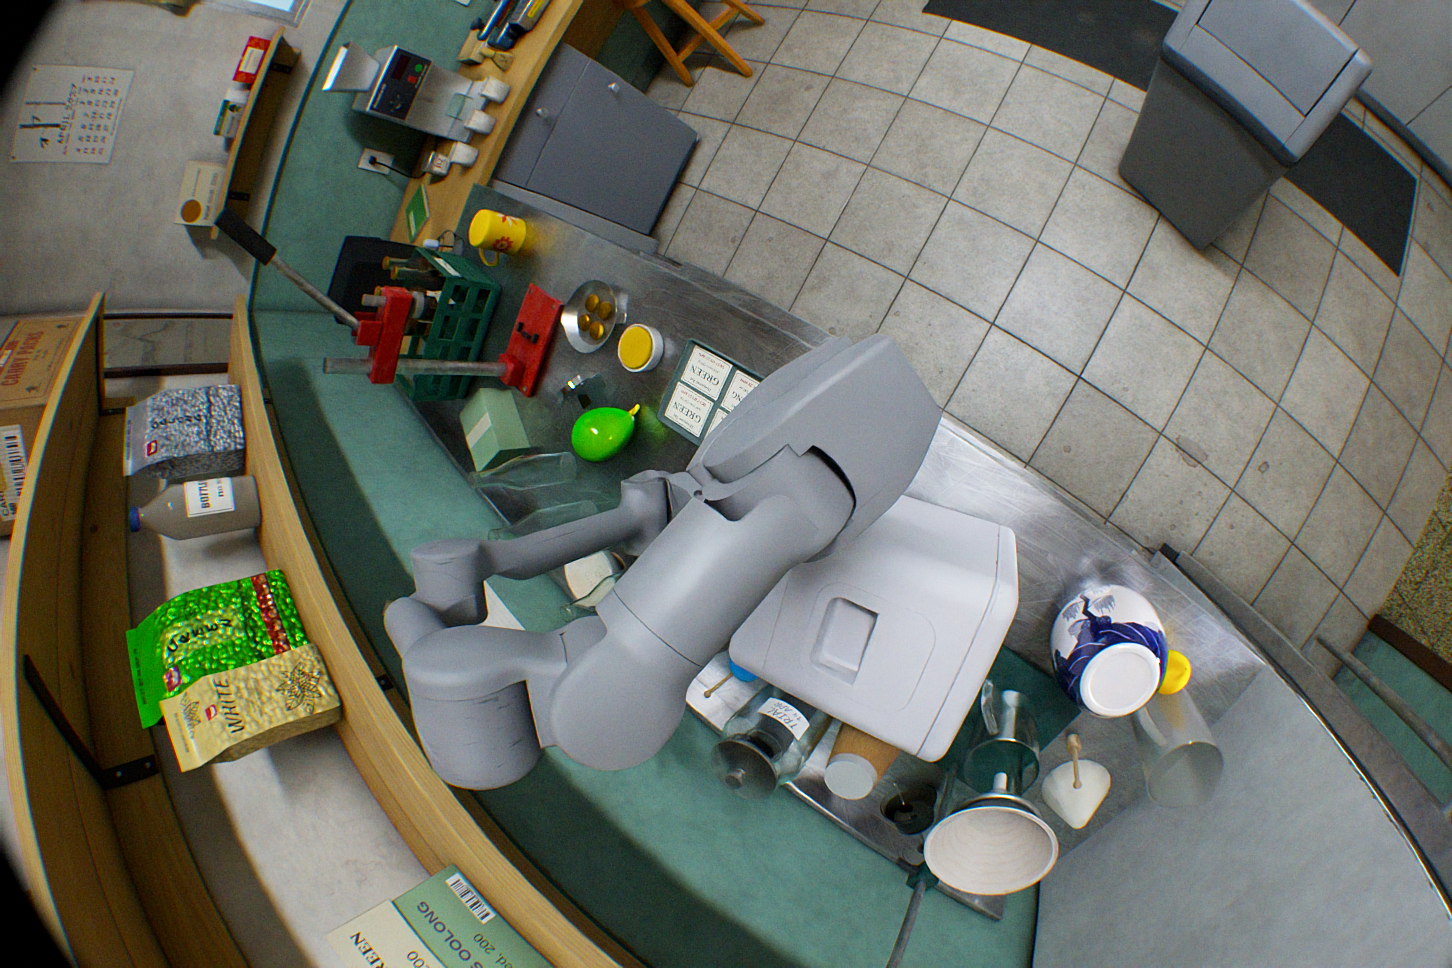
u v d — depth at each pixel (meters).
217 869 0.185
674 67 1.582
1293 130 0.433
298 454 0.751
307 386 0.933
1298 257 0.874
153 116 0.400
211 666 0.277
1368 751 0.228
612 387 0.865
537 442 0.972
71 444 0.241
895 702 0.409
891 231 1.457
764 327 0.725
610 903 0.436
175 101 0.438
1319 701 0.353
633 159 1.488
